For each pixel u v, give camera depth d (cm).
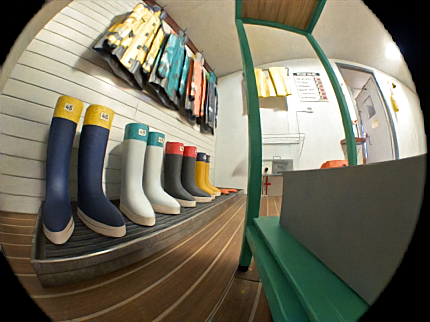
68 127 25.3
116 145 58.0
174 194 74.0
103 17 29.8
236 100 168.5
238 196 117.2
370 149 108.3
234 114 167.7
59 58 20.7
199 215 51.2
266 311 9.8
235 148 161.8
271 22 29.8
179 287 17.3
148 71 64.5
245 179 150.9
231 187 157.9
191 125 122.9
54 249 10.2
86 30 25.8
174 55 80.9
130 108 64.3
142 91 70.5
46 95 21.5
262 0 20.9
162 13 60.0
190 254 30.3
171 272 21.8
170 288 16.6
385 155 64.1
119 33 35.3
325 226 8.1
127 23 36.2
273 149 138.8
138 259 23.5
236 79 171.9
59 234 13.0
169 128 95.5
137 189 47.8
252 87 27.3
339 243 5.5
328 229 7.6
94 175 32.9
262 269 10.9
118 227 26.6
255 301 12.9
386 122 53.5
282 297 5.5
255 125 26.2
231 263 26.4
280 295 5.8
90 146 31.9
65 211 19.1
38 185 21.2
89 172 31.4
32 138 18.8
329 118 105.4
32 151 19.1
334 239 6.3
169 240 34.3
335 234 6.4
